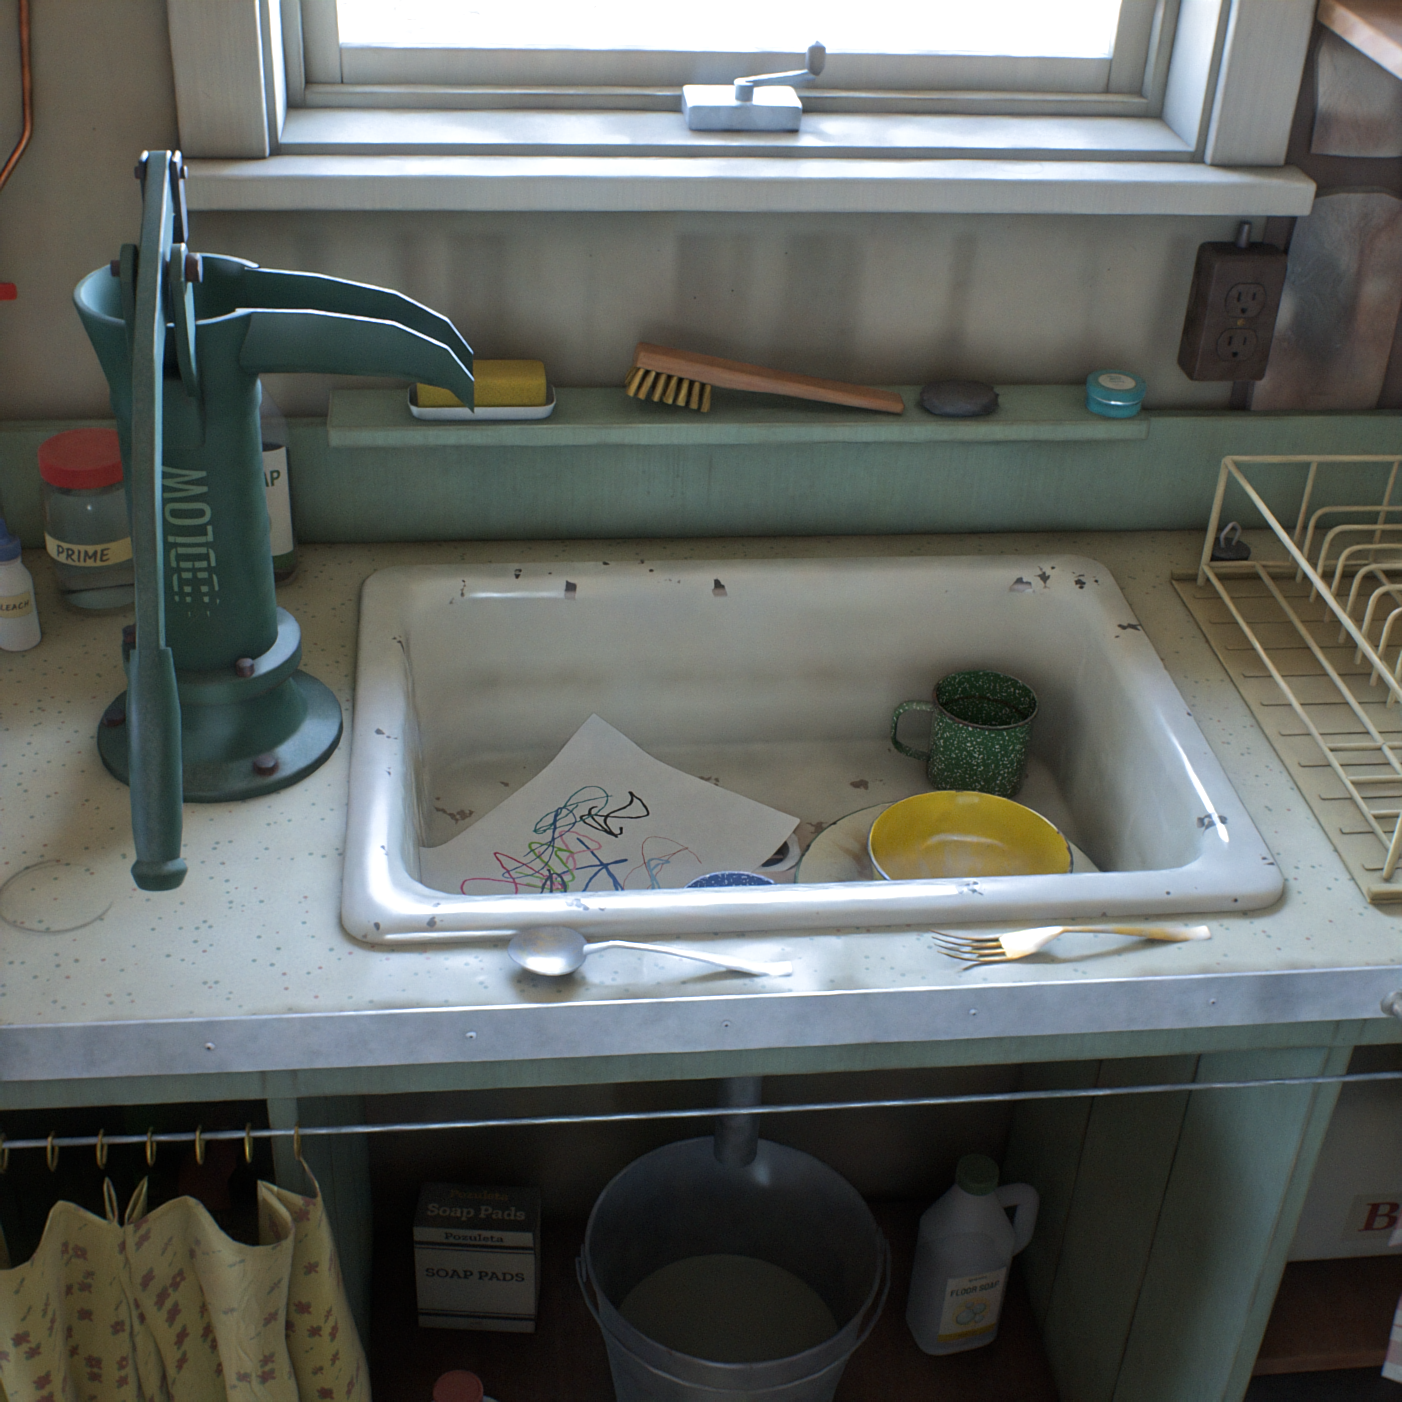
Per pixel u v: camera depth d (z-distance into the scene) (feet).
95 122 4.768
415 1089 4.063
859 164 4.985
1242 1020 4.112
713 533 5.496
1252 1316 4.812
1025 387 5.380
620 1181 6.046
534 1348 6.472
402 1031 3.865
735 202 4.895
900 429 5.166
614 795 5.294
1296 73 4.990
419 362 4.066
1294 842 4.434
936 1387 6.412
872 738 5.521
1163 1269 5.395
